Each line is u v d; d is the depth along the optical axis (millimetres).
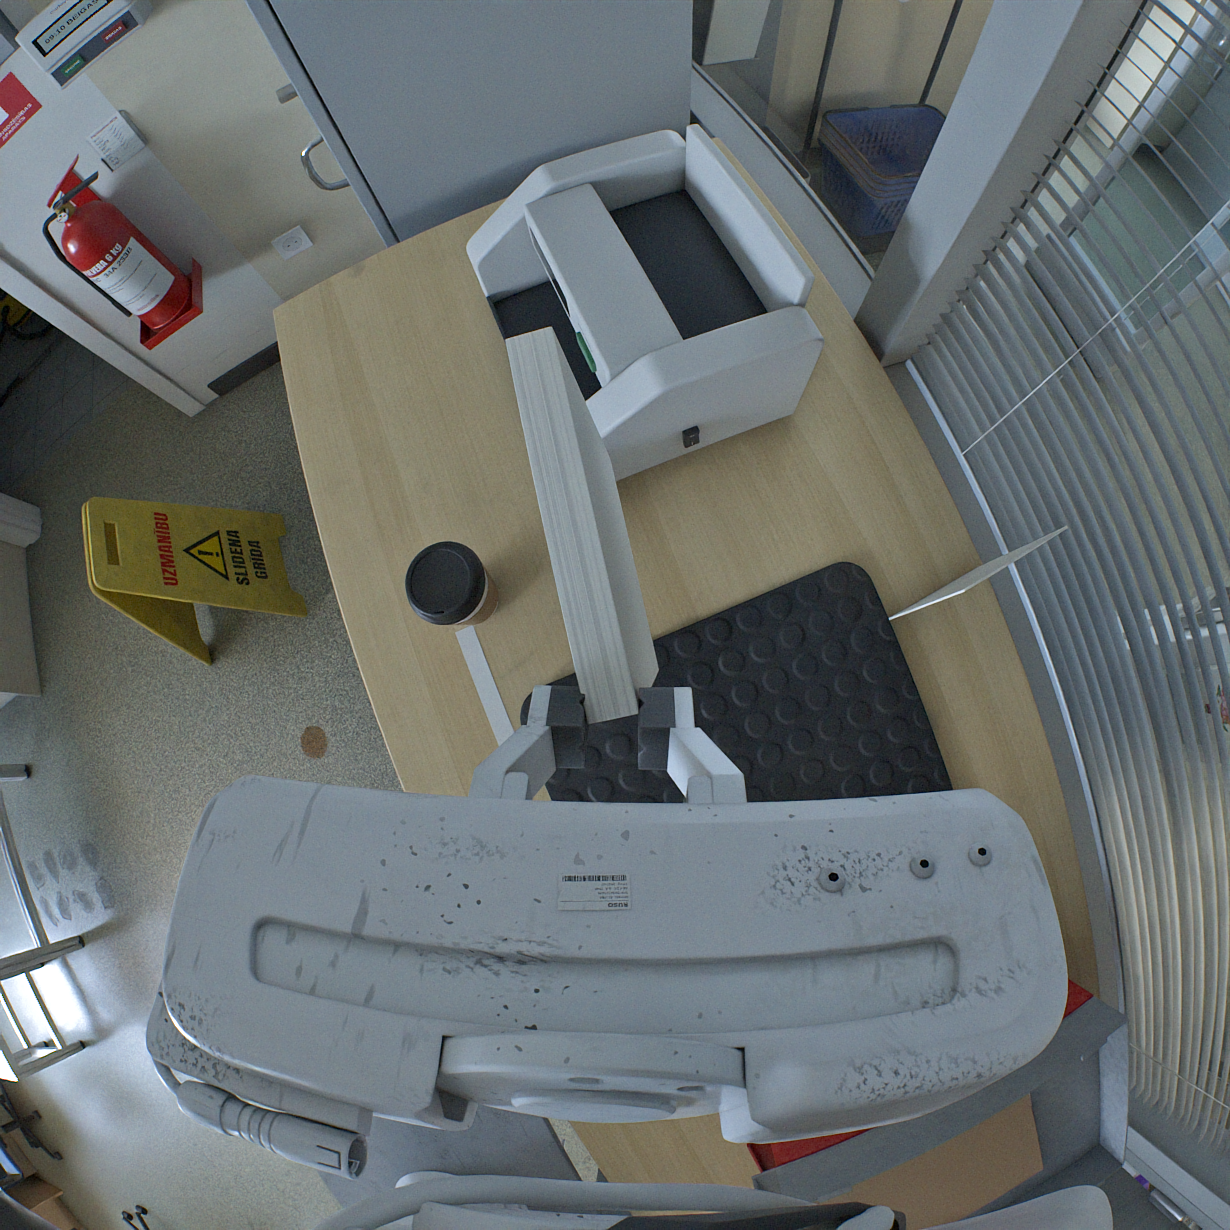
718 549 591
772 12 925
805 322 449
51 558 1637
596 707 179
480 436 619
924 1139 342
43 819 1519
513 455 614
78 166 668
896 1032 90
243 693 1527
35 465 1703
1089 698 522
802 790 554
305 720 1508
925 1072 78
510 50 503
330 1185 500
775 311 451
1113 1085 339
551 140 672
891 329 577
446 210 730
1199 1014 341
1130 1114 435
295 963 106
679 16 508
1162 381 1496
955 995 97
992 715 555
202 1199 1286
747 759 561
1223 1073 266
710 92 721
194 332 1354
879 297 567
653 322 464
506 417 620
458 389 628
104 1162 1299
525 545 602
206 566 1257
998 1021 85
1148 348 1514
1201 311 1523
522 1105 95
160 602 1290
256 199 1071
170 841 1486
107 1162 1300
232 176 969
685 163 502
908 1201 356
